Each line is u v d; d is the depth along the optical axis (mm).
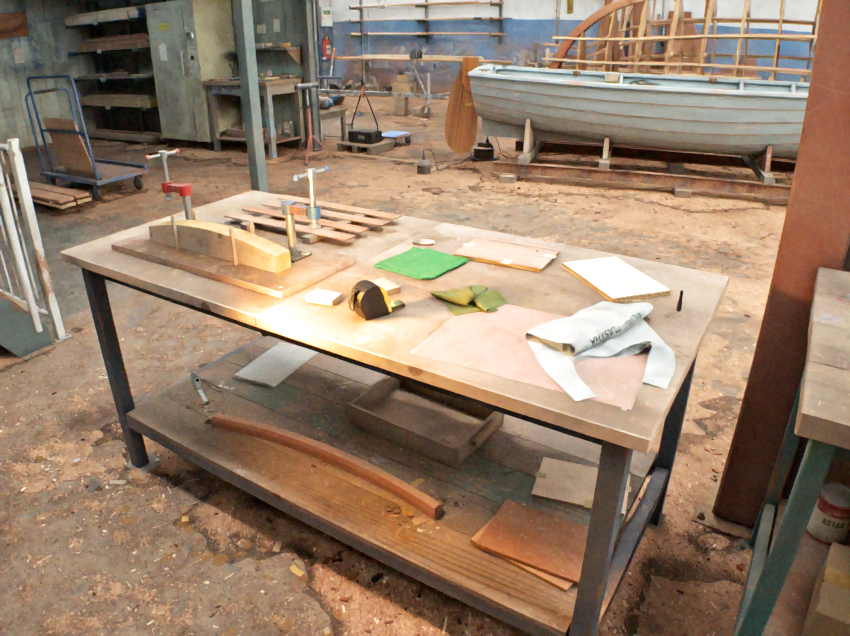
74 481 2055
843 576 1250
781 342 1573
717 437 2254
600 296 1438
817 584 1331
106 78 8110
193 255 1668
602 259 1628
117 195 5644
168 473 2101
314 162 6767
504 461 1786
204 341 2994
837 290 1313
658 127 5195
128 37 8034
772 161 6066
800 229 1450
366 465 1712
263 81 6646
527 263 1605
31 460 2151
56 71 8523
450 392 1190
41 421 2376
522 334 1269
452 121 6305
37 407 2466
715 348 2876
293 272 1543
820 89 1313
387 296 1339
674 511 1894
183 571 1714
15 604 1574
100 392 2576
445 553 1473
